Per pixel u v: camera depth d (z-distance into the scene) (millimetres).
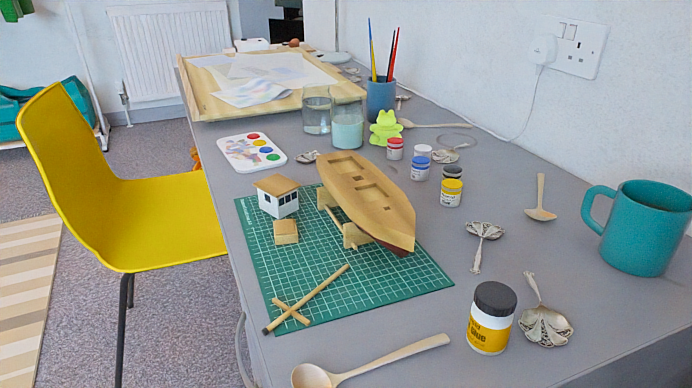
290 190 630
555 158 819
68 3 2382
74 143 1102
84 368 1292
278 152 834
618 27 659
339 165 670
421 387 401
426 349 438
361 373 414
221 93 1054
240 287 519
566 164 799
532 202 685
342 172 649
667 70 607
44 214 2031
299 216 647
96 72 2836
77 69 2787
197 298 1546
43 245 1812
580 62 720
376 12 1356
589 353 433
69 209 954
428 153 778
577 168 778
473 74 989
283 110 1045
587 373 415
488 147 870
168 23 2787
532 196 702
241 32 2913
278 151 838
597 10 684
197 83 1137
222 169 790
